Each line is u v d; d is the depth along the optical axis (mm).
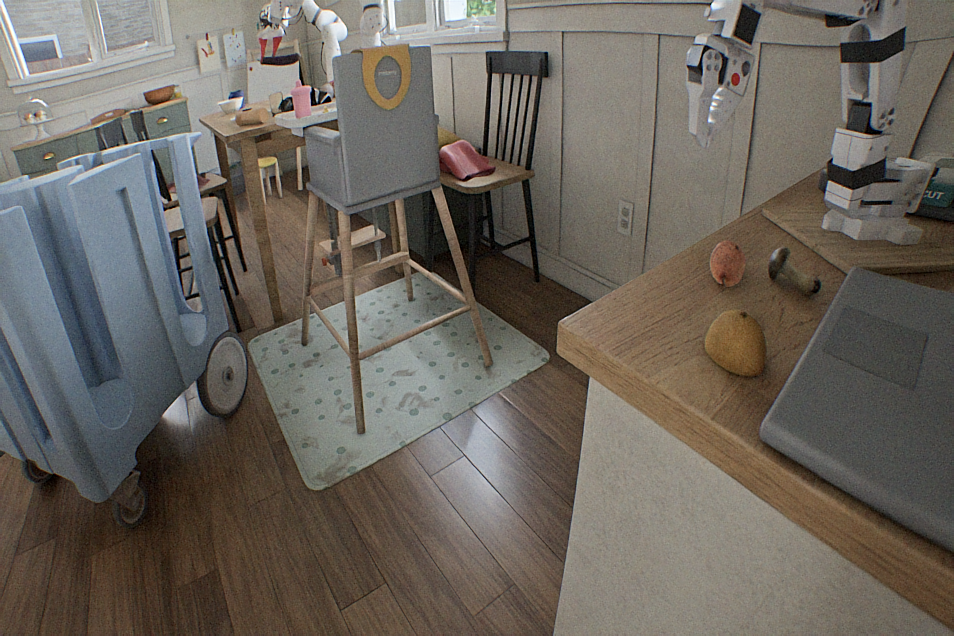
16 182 1162
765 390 295
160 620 945
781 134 1153
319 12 2476
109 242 1014
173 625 938
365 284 2344
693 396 301
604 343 363
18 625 915
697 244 508
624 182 1733
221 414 1508
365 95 1263
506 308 2046
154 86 3650
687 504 314
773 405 261
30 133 3159
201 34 3751
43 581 1009
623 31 1521
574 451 1338
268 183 3900
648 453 339
